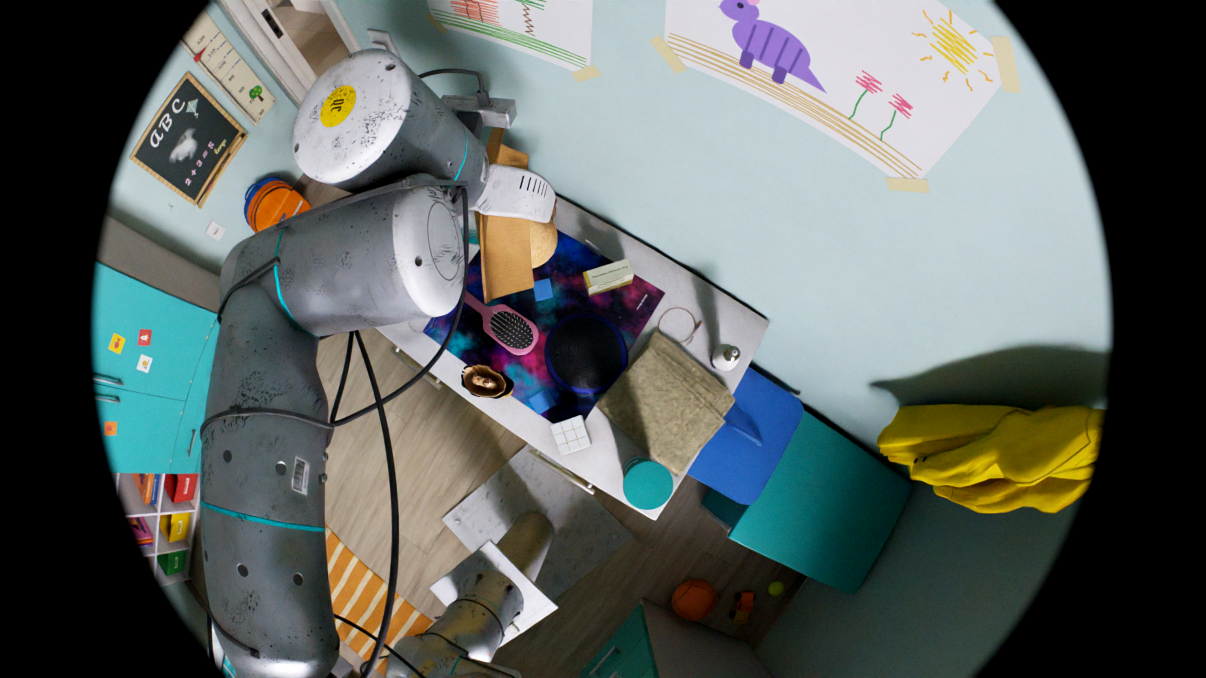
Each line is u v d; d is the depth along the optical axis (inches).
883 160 12.62
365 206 8.76
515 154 26.91
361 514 57.22
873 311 21.73
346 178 8.33
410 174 10.04
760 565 55.82
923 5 5.91
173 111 28.24
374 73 7.61
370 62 7.60
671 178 23.35
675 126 18.92
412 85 8.18
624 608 54.65
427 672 16.00
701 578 55.61
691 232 27.75
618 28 14.55
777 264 24.61
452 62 22.92
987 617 16.83
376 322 10.08
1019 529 19.82
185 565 47.92
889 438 25.72
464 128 12.43
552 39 17.05
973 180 9.82
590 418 30.23
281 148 58.40
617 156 24.38
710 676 35.60
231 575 5.07
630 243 33.05
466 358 31.10
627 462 28.84
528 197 16.48
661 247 32.64
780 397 42.15
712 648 44.91
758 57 12.28
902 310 19.57
